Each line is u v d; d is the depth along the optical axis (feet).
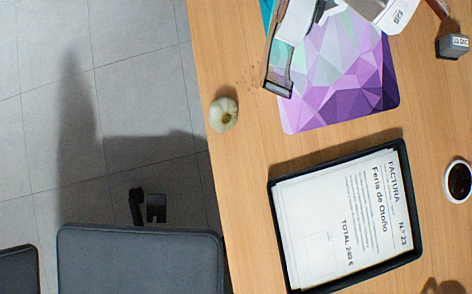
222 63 2.241
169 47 4.747
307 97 2.213
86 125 4.712
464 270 2.165
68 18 4.783
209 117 2.129
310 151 2.212
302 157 2.211
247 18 2.252
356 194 2.172
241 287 2.179
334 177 2.178
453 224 2.181
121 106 4.718
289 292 2.155
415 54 2.234
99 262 3.135
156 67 4.737
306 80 2.218
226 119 2.121
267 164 2.211
